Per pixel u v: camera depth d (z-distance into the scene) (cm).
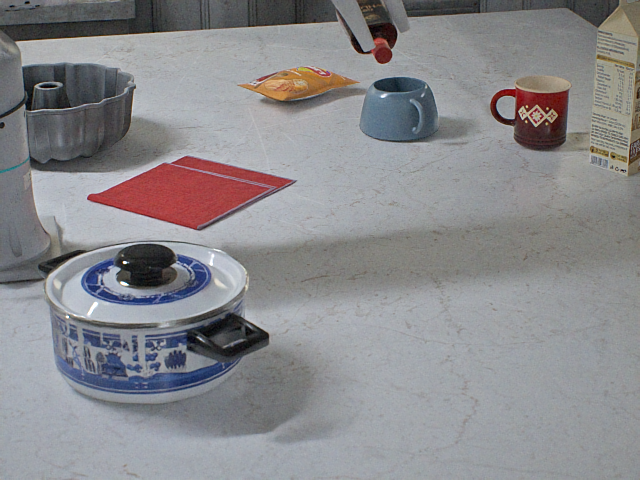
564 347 168.3
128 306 154.5
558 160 225.4
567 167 222.6
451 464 145.4
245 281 160.6
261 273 187.4
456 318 175.3
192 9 374.5
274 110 248.5
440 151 229.4
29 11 300.4
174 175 218.8
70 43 287.5
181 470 144.6
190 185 215.0
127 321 153.6
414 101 230.8
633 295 181.0
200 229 200.5
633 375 162.1
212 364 156.8
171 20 374.5
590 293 181.6
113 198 209.9
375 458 146.5
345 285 184.0
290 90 247.2
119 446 148.8
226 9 376.3
